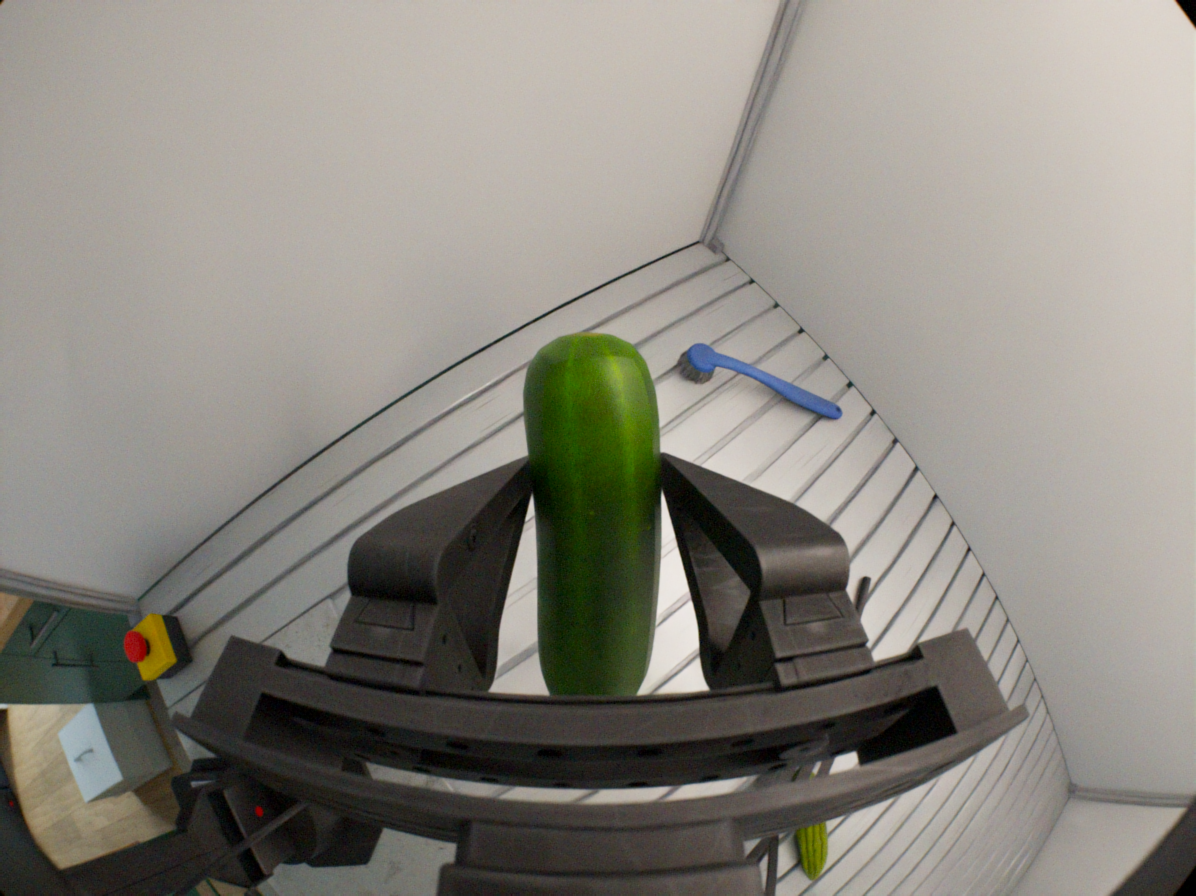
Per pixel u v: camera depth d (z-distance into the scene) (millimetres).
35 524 167
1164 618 157
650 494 124
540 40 227
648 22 249
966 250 309
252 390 326
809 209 460
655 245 588
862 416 549
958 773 348
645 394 111
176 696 323
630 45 266
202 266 204
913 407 487
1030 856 240
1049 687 367
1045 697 377
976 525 459
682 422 520
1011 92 159
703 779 69
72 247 108
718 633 99
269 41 119
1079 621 304
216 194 175
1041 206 204
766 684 60
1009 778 330
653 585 138
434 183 296
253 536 422
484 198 343
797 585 69
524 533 457
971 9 128
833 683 56
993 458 396
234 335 269
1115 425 215
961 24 149
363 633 65
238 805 196
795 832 334
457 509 93
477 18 186
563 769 67
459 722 54
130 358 197
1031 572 381
